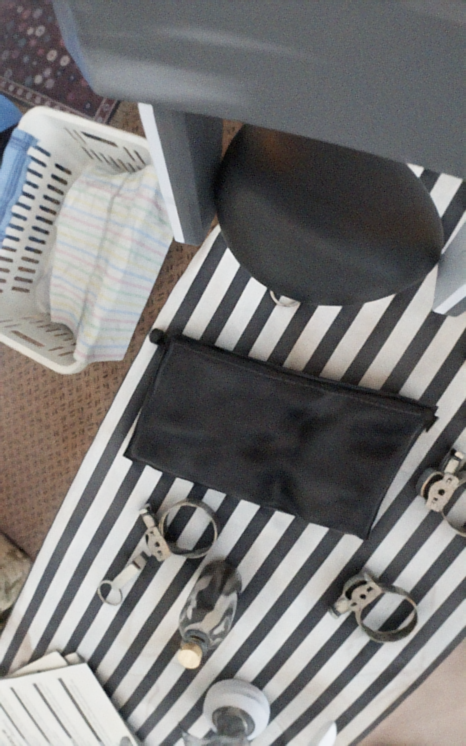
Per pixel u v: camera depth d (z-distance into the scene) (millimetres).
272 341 332
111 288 922
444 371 305
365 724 350
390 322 310
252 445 315
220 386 307
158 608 383
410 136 56
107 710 402
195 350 315
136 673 401
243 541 356
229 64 54
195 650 267
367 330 315
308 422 306
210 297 338
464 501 312
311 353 326
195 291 340
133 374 362
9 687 431
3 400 1323
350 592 328
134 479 374
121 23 52
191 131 86
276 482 320
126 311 1027
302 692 361
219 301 337
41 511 1338
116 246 917
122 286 946
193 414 314
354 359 319
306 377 310
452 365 303
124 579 374
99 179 1016
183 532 368
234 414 306
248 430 306
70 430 1276
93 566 395
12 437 1331
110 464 377
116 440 373
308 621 352
